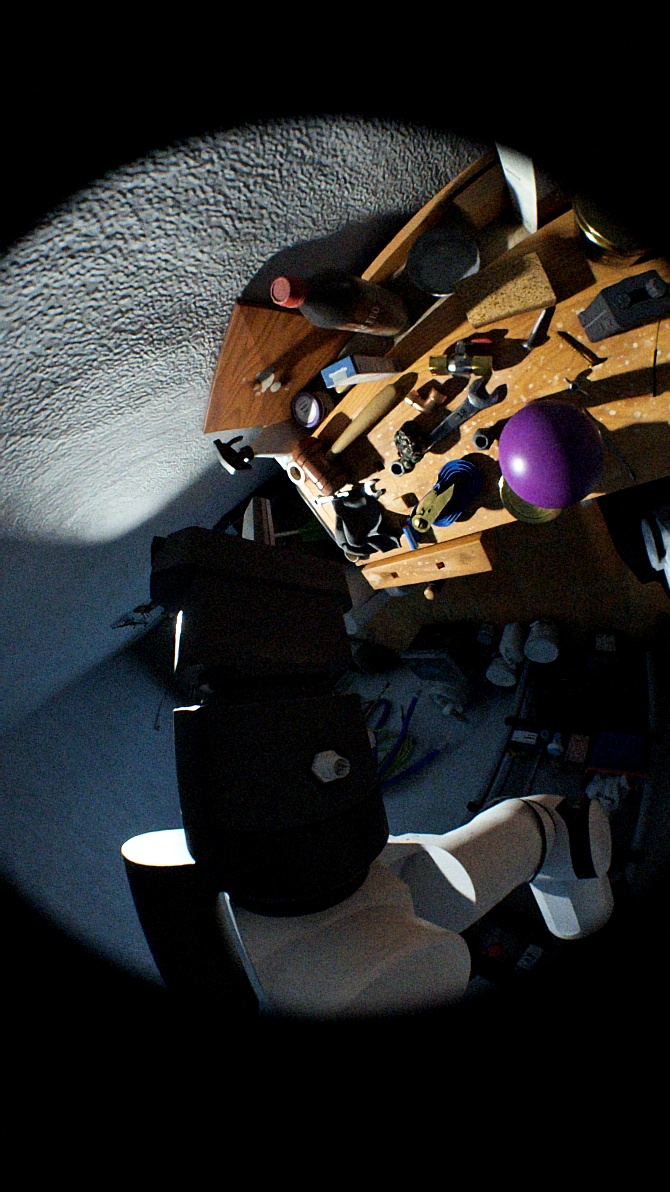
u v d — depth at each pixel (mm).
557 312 121
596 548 784
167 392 273
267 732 63
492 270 119
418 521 386
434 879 68
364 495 509
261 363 323
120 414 238
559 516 856
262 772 55
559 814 96
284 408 490
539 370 182
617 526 572
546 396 197
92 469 278
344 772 59
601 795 445
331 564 147
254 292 196
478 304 158
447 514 391
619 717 646
